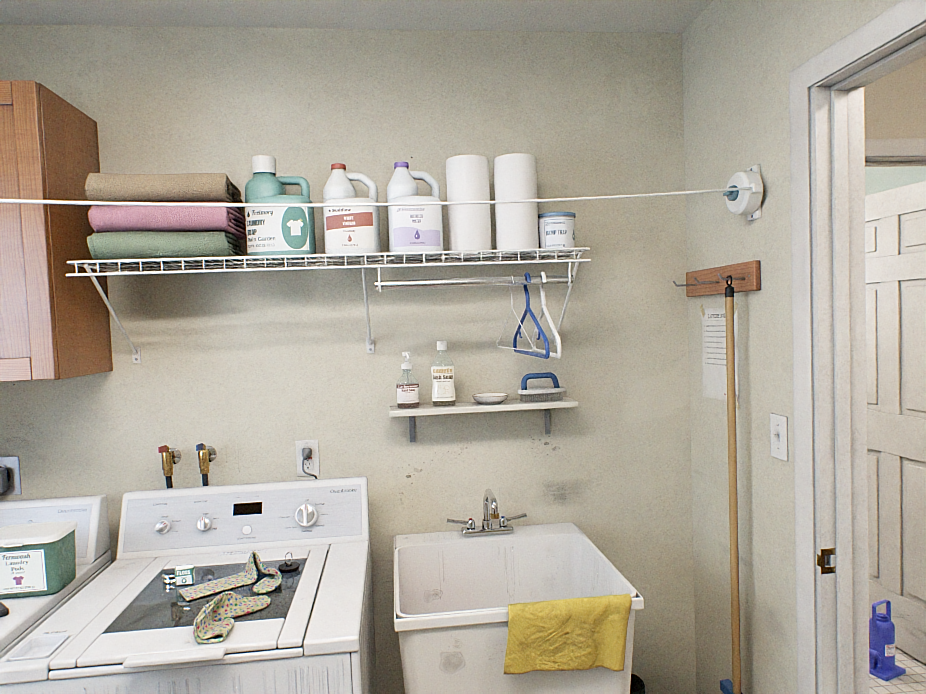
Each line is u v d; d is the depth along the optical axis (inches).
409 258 71.61
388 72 78.30
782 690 66.49
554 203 81.31
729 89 71.57
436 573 76.23
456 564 76.51
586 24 78.90
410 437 80.31
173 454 76.90
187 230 66.67
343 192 70.91
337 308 78.82
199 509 71.39
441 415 80.83
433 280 68.87
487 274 80.73
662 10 76.03
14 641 53.82
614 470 83.70
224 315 77.35
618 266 82.60
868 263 114.47
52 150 64.37
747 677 73.21
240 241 77.19
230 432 78.01
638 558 84.59
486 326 81.00
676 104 82.55
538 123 80.64
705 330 79.33
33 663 47.56
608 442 83.45
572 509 83.29
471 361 80.97
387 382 79.89
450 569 76.42
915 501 106.97
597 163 81.71
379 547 80.66
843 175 57.63
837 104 57.28
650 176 82.57
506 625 58.63
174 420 77.21
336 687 49.87
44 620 58.33
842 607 59.43
